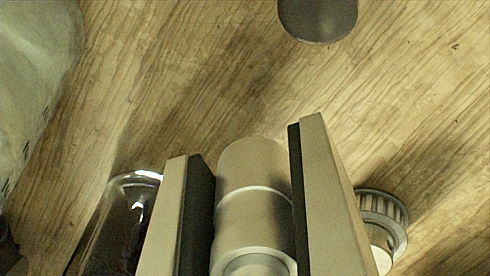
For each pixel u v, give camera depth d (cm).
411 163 26.5
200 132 27.7
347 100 25.1
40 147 30.4
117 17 24.6
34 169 31.6
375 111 25.1
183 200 9.0
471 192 26.9
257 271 7.5
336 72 24.3
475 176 26.3
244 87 25.6
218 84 25.8
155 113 27.5
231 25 23.9
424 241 29.4
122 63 26.0
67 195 32.4
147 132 28.3
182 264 8.1
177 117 27.4
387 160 26.6
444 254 29.7
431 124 25.0
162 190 9.2
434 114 24.6
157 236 8.5
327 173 8.1
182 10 23.8
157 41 25.0
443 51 22.8
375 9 22.2
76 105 28.1
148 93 26.8
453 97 24.0
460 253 29.5
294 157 8.7
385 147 26.2
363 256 7.1
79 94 27.6
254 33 23.9
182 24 24.3
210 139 27.8
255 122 26.7
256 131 27.0
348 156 26.9
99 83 27.0
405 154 26.2
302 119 9.1
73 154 30.2
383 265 27.0
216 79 25.7
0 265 30.2
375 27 22.7
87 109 28.1
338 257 7.1
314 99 25.4
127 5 24.2
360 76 24.2
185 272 8.0
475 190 26.8
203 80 25.8
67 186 31.9
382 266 27.0
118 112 27.9
